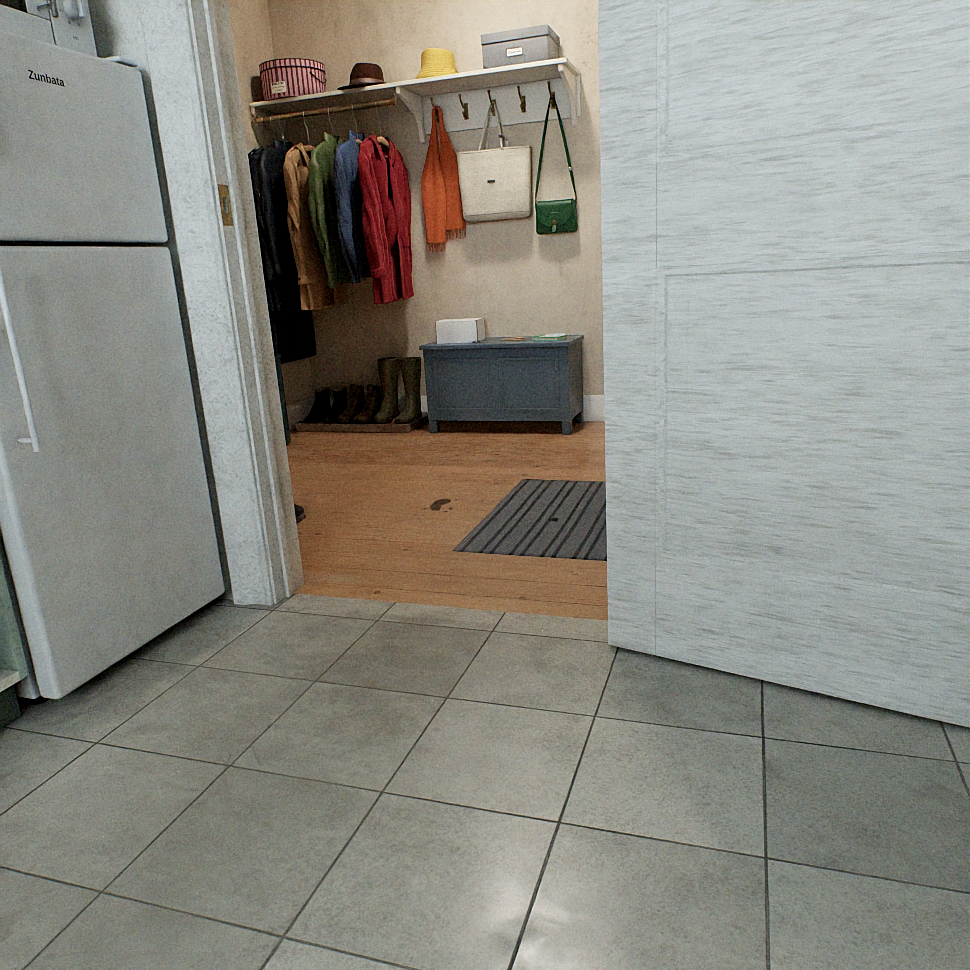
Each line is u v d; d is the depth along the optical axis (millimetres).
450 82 3705
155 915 1066
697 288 1423
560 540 2401
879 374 1292
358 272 3860
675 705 1490
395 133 4083
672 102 1365
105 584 1663
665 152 1389
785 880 1062
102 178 1619
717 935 982
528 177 3848
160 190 1831
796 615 1472
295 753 1411
